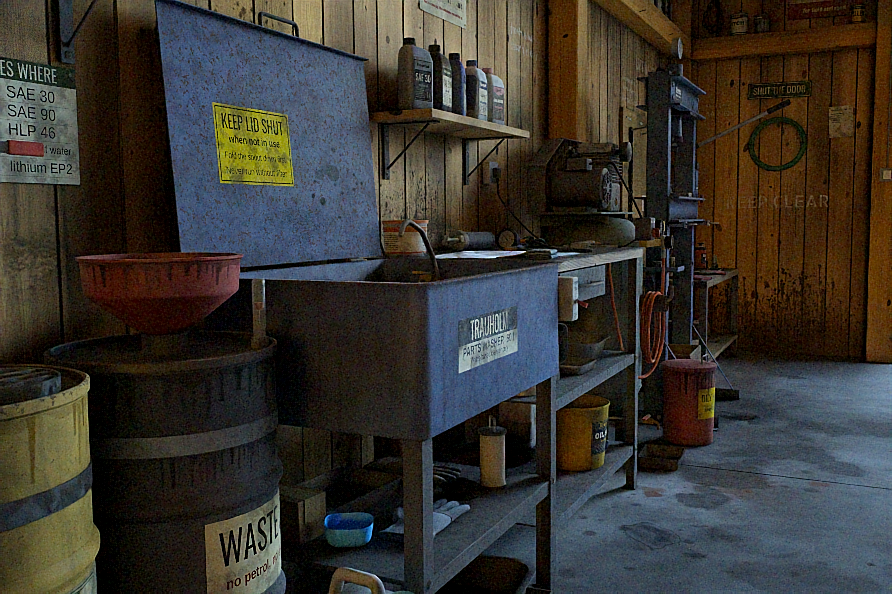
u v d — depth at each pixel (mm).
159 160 1778
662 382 4085
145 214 1748
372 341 1527
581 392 2514
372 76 2522
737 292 5965
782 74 5989
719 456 3530
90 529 1104
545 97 3847
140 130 1729
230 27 1863
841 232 5905
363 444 2540
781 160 6040
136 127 1720
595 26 4496
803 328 6064
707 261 5981
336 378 1568
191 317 1350
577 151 3548
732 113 6156
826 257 5982
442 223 2964
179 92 1713
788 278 6080
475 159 3194
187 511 1253
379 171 2576
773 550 2539
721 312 6302
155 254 1496
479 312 1691
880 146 5596
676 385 3683
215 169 1795
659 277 4051
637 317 3078
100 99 1640
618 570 2405
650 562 2459
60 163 1556
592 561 2470
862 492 3059
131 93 1705
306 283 1580
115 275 1270
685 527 2732
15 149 1046
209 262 1312
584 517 2831
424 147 2824
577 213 3250
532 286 1953
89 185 1623
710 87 6211
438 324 1531
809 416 4213
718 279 5184
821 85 5886
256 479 1342
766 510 2882
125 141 1696
